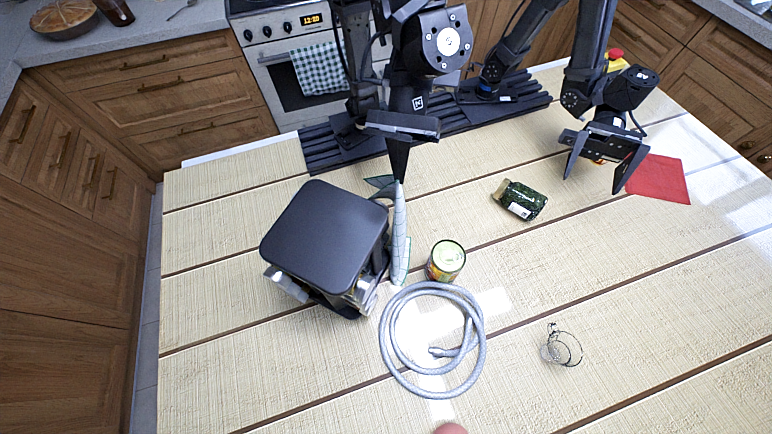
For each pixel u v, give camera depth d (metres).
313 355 0.623
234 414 0.578
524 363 0.601
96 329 1.185
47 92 1.260
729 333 0.613
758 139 1.138
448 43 0.317
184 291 0.701
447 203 0.790
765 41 1.030
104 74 1.272
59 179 1.206
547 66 1.049
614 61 0.961
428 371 0.588
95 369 1.137
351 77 0.692
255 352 0.631
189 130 1.617
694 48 1.249
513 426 0.552
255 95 1.554
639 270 0.683
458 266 0.592
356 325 0.649
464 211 0.776
